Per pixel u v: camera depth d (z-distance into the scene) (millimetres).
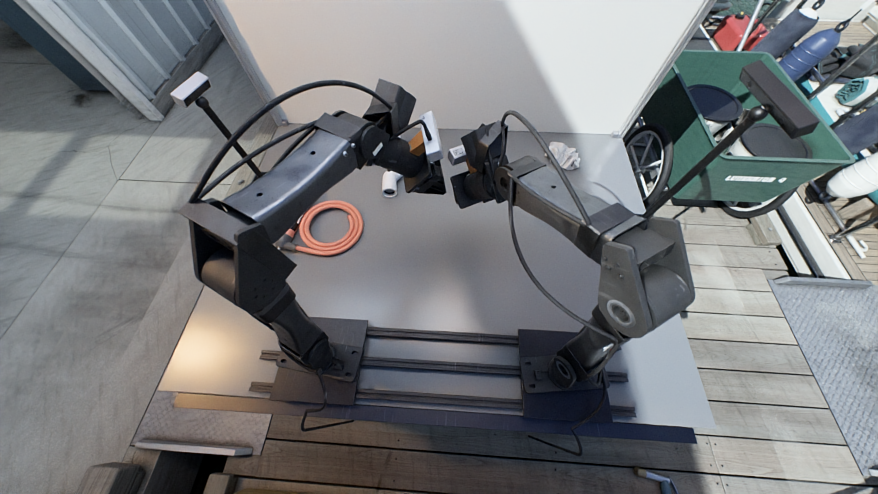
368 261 829
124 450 1301
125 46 2058
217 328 744
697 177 1389
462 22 776
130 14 2078
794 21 1894
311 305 770
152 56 2217
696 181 1408
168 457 1337
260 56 886
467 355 709
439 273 810
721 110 1488
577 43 804
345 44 842
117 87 2068
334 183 409
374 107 474
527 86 919
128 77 2083
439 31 798
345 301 775
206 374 694
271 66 911
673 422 641
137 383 1428
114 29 1987
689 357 703
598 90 917
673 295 326
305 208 380
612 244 315
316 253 822
